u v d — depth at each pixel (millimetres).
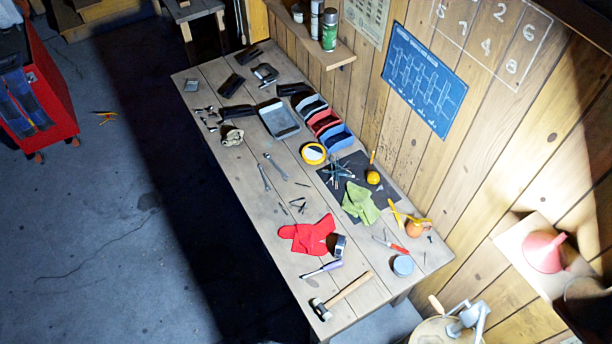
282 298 2588
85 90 3683
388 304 2569
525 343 1632
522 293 1522
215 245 2797
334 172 2075
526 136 1196
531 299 1487
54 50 4036
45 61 2992
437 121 1552
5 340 2388
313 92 2442
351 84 2047
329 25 1768
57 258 2720
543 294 1124
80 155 3241
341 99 2220
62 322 2469
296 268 1803
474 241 1670
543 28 991
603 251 1132
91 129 3404
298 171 2106
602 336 1041
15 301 2535
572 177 1104
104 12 4044
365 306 1706
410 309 2550
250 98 2410
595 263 1147
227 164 2129
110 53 3993
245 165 2126
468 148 1461
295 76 2523
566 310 1088
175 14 2846
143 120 3463
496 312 1739
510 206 1391
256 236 2840
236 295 2596
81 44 4086
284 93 2398
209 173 3146
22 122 2748
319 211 1971
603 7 718
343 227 1924
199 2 2933
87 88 3698
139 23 4284
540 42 1018
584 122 1000
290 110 2355
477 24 1178
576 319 1061
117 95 3642
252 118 2317
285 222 1935
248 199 2007
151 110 3532
